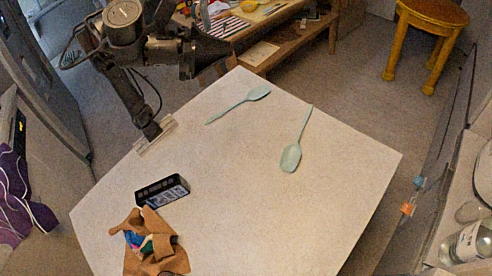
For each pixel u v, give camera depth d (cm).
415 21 158.8
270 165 68.5
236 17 127.2
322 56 228.2
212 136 73.2
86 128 133.0
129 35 22.7
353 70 216.5
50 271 27.5
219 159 67.5
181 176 55.9
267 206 59.0
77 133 102.2
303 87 194.8
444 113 156.7
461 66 241.1
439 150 113.6
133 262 37.1
